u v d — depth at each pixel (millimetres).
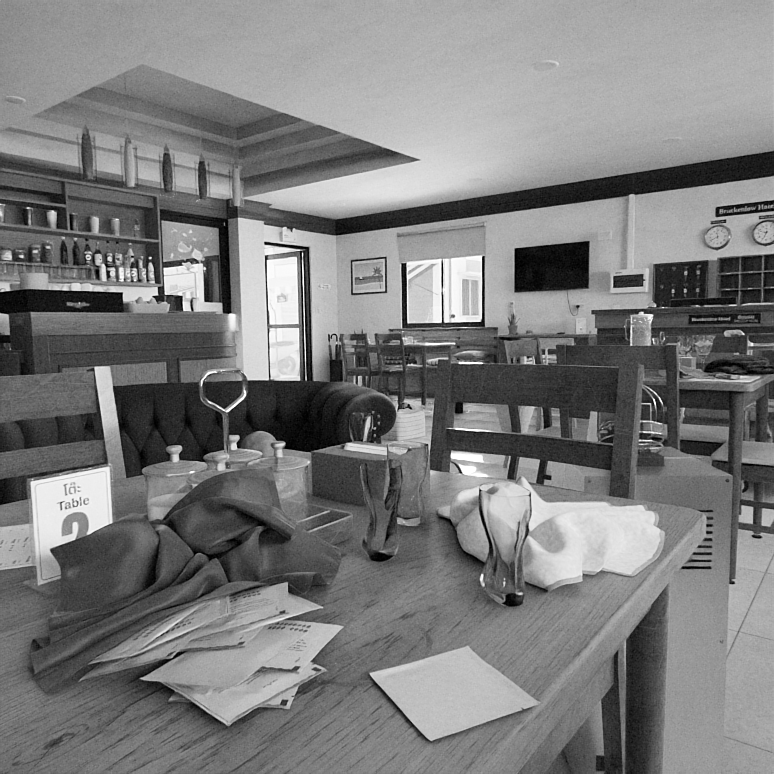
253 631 439
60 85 4397
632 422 1082
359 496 800
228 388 2483
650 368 2144
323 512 690
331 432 2090
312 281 9791
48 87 4429
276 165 7819
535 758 848
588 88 4624
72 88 4454
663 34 3778
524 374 1236
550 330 8100
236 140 7569
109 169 6812
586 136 5808
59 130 6385
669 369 2113
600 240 7612
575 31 3720
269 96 4673
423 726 353
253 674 402
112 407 1269
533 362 4302
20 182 6241
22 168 6404
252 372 8662
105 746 344
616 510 652
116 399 2387
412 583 556
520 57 4068
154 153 7220
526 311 8278
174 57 3978
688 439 2942
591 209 7656
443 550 636
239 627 419
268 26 3593
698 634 1259
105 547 510
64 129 6423
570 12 3492
